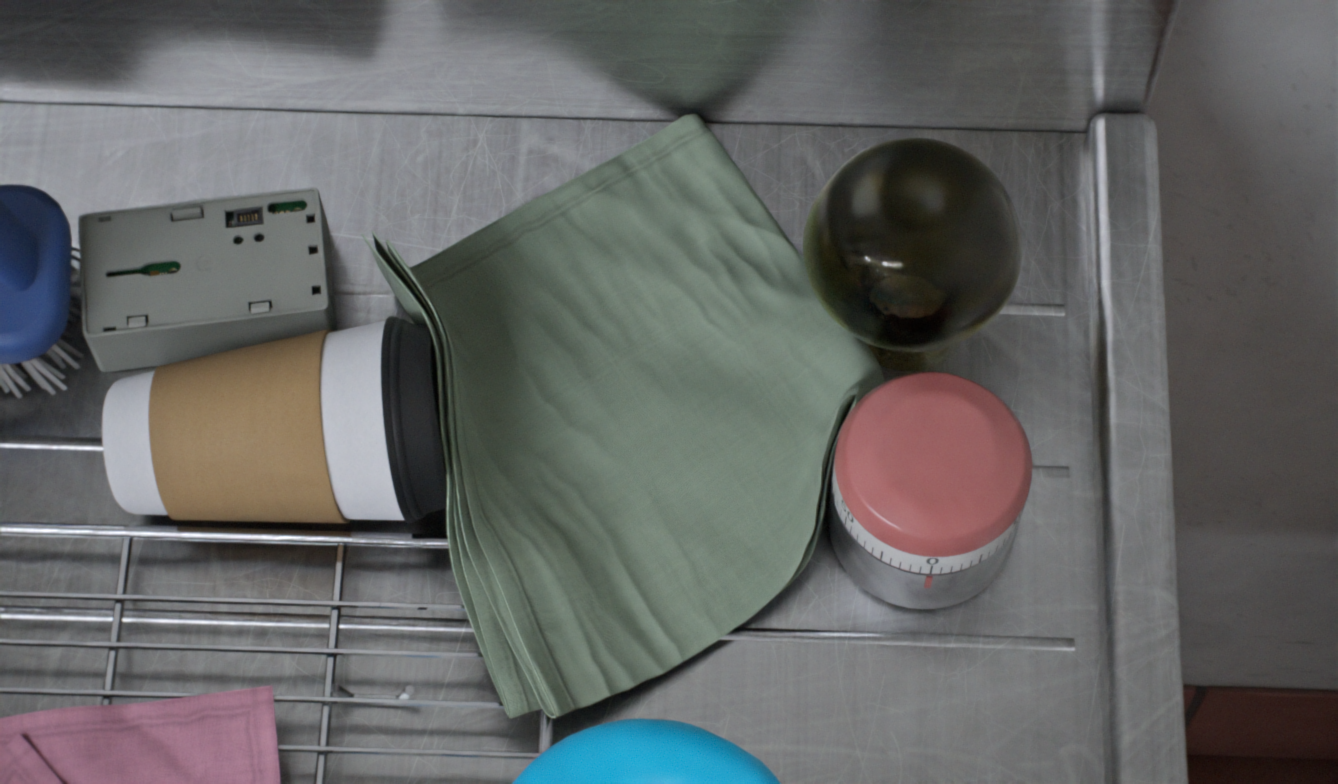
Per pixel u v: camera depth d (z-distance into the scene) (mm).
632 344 925
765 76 937
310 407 853
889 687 878
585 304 931
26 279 889
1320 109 1048
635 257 938
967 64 925
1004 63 924
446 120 967
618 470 905
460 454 872
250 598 876
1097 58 919
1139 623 867
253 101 964
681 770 810
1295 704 1676
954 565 851
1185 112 1054
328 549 899
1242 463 1358
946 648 883
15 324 886
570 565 877
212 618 889
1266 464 1358
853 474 845
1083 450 912
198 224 919
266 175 958
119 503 877
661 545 894
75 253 945
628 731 817
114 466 866
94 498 907
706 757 811
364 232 948
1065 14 895
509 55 930
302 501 864
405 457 853
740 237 941
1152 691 858
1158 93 1042
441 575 895
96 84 958
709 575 890
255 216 924
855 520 849
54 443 915
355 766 868
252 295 908
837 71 932
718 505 900
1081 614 888
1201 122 1060
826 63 928
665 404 915
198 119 967
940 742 870
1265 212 1124
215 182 957
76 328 933
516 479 897
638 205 947
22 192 907
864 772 866
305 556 898
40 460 913
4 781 848
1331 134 1065
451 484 865
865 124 964
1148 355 907
